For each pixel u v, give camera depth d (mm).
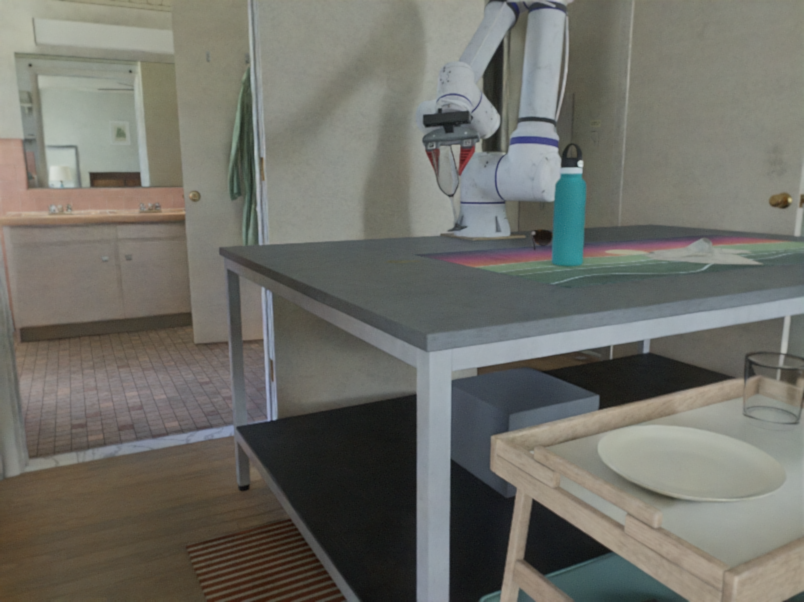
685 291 1205
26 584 1650
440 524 962
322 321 2605
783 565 542
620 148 3312
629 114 3199
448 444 943
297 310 2562
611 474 751
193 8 3633
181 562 1743
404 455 1862
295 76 2395
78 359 3695
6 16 4142
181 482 2200
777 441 842
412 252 1841
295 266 1561
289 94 2400
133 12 4456
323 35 2402
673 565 565
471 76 1790
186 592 1616
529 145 2068
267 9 2321
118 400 3011
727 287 1246
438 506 954
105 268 4172
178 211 4729
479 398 1682
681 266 1531
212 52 3703
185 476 2244
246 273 1771
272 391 2658
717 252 1634
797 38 2462
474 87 1796
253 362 3622
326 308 1244
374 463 1811
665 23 2967
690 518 654
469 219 2235
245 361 3643
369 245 2034
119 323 4333
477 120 1852
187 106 3720
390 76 2514
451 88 1746
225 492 2129
